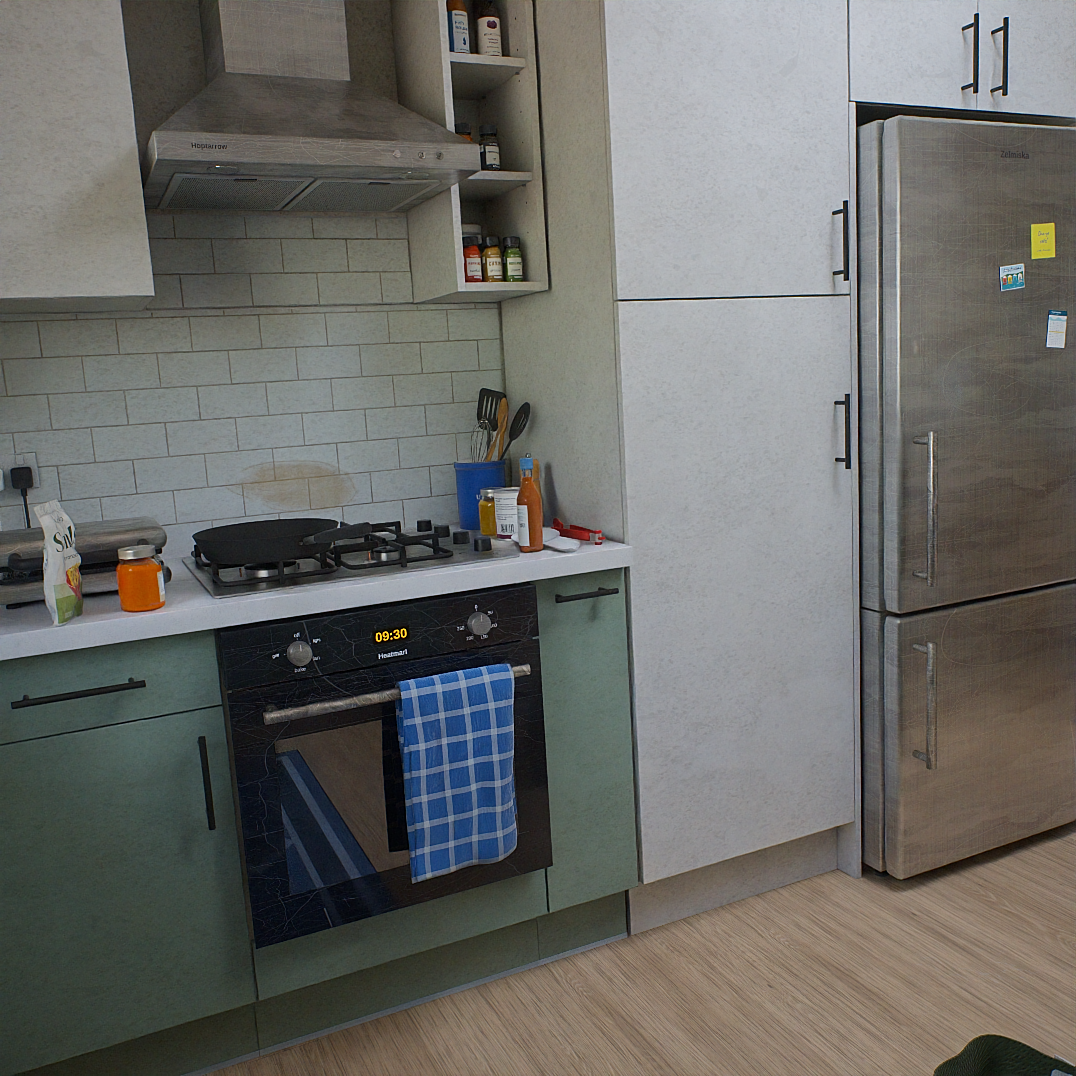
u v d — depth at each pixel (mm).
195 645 1761
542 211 2238
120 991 1778
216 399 2276
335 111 1952
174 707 1759
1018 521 2421
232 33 1986
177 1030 1895
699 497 2170
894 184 2157
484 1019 2041
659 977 2147
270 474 2346
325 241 2335
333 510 2419
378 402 2434
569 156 2133
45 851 1698
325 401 2380
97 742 1712
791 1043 1914
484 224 2479
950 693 2394
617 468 2110
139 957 1785
